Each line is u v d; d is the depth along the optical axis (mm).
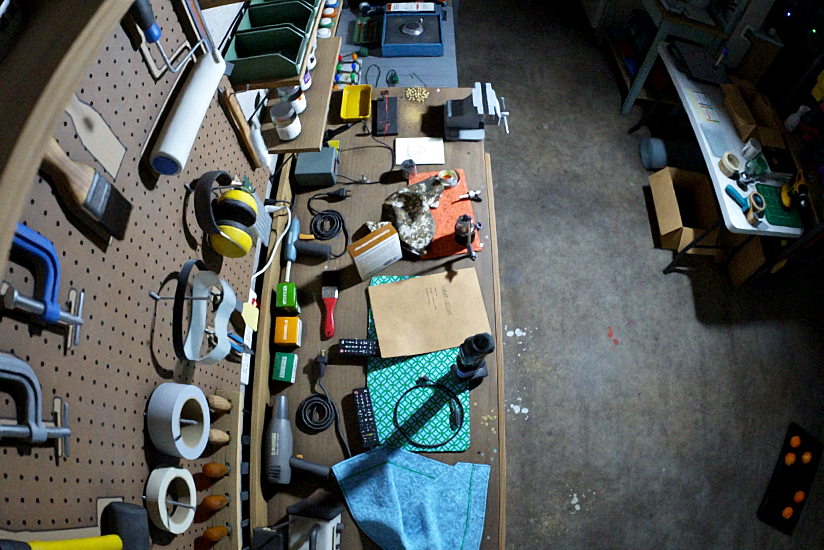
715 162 1661
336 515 918
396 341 1160
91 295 433
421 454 1080
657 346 2114
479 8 3068
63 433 331
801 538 1619
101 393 439
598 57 2894
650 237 2343
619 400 2016
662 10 1867
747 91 1707
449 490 1035
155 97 545
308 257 1272
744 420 1946
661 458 1899
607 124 2639
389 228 1160
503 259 2280
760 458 1856
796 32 2717
